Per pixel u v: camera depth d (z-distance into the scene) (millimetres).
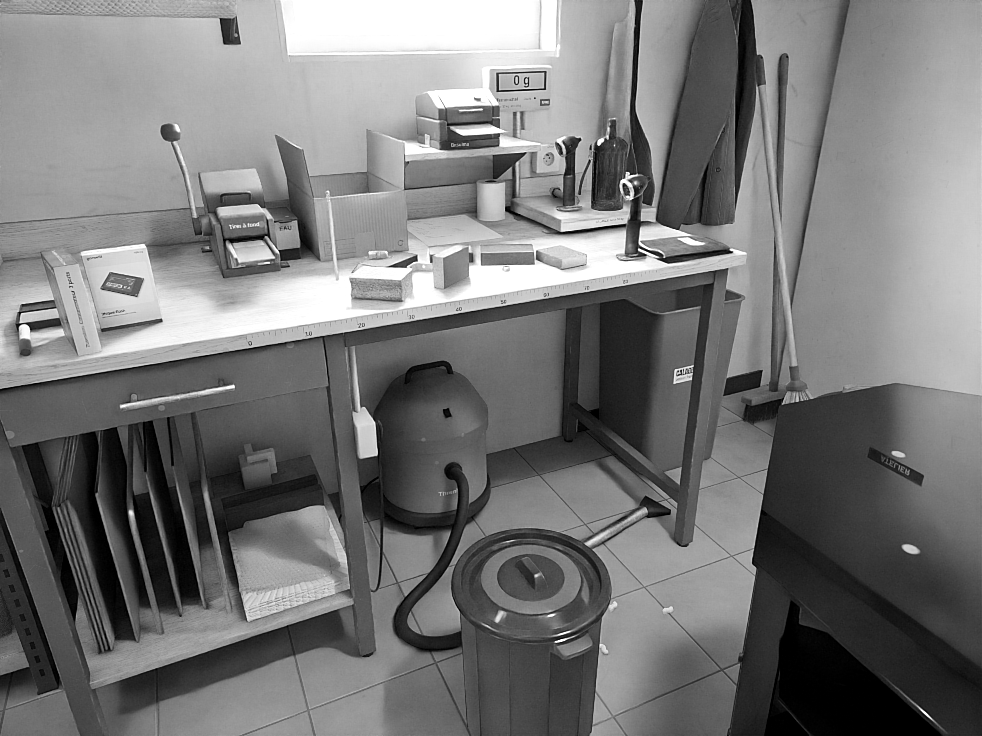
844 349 2647
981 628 781
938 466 1068
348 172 1964
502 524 2169
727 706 1578
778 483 1029
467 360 2357
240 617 1587
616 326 2339
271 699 1609
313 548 1698
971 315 2209
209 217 1586
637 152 2200
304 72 1826
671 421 2330
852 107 2445
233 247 1508
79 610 1620
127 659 1489
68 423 1206
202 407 1290
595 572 1421
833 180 2561
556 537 1499
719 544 2074
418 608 1854
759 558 882
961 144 2148
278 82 1810
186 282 1532
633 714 1560
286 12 1844
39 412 1181
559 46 2010
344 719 1558
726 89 2176
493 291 1455
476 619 1288
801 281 2769
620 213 1900
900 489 1014
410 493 2060
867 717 956
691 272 1637
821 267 2673
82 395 1198
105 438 1602
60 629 1358
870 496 999
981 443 1126
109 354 1181
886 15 2287
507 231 1916
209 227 1585
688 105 2234
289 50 1879
